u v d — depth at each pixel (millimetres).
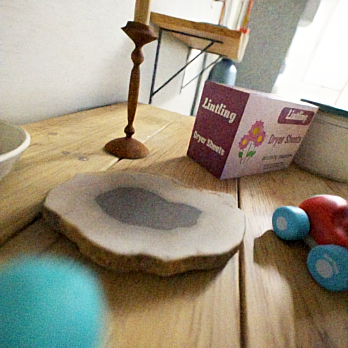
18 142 169
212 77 1591
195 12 1012
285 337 115
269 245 178
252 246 172
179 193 185
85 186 164
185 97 1394
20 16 259
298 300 137
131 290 119
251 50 1872
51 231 142
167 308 115
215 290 131
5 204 154
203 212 168
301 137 330
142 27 210
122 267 120
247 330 114
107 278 122
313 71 3212
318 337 119
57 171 205
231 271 146
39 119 332
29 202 161
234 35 538
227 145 247
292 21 1724
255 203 234
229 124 241
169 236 137
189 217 159
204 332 108
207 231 149
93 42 397
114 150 263
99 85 455
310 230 178
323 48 3072
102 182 174
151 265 124
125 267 121
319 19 2954
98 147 272
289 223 178
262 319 121
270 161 313
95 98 455
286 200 257
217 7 1538
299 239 181
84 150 257
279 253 172
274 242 183
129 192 170
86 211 140
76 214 136
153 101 816
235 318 118
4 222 140
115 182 178
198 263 133
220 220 164
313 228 176
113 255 117
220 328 112
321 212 176
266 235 189
